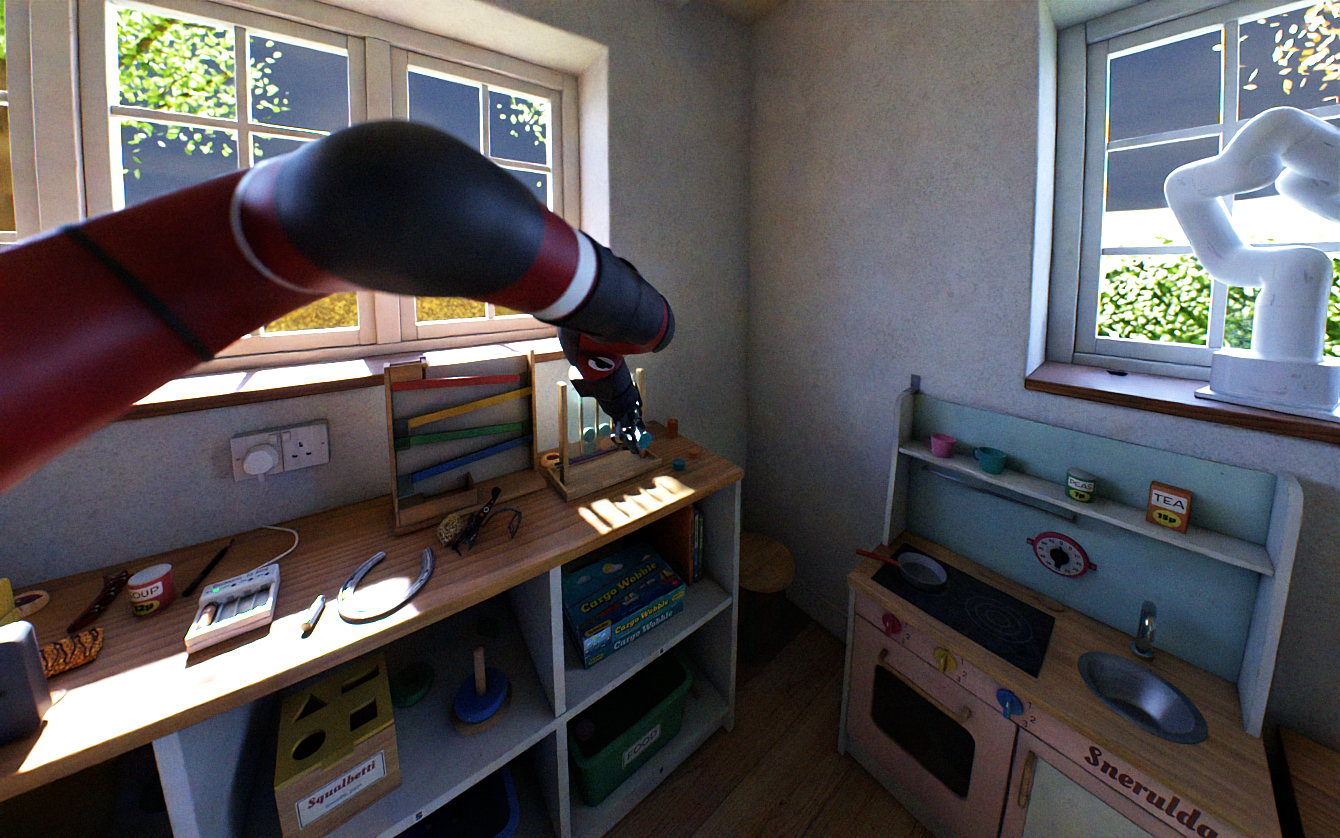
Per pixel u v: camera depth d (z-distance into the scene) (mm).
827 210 1244
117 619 494
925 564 907
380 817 536
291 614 521
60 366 173
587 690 731
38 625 474
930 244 1005
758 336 1504
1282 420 556
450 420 817
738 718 1015
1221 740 510
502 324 1199
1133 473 697
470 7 929
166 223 220
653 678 1025
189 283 224
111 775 503
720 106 1394
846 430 1219
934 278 1000
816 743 949
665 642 832
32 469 175
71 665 421
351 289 243
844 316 1212
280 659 456
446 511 745
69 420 179
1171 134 814
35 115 650
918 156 1018
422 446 788
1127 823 514
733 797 846
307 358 911
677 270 1311
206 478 674
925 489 1009
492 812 757
